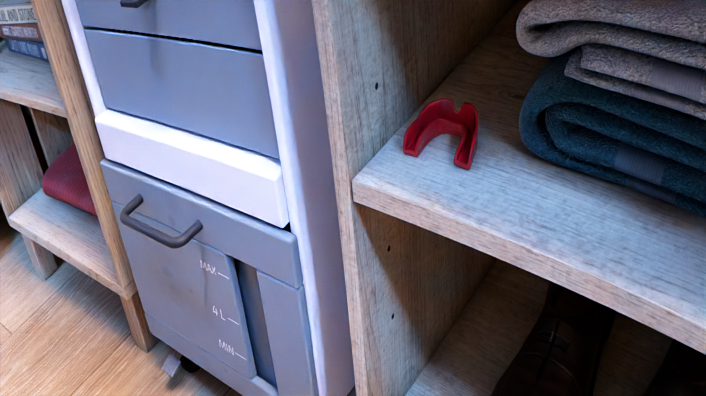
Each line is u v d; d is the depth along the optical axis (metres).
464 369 0.702
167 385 1.010
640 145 0.399
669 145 0.384
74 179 1.139
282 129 0.565
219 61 0.594
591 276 0.386
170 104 0.689
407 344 0.676
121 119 0.769
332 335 0.712
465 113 0.510
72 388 1.072
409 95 0.548
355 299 0.589
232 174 0.638
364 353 0.618
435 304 0.697
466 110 0.508
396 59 0.519
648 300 0.359
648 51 0.366
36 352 1.160
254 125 0.604
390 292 0.620
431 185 0.488
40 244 1.166
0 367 1.167
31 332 1.202
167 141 0.699
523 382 0.611
